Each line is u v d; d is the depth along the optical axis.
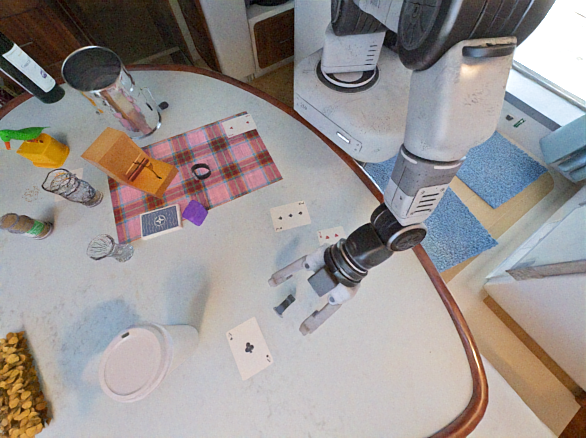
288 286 0.439
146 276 0.450
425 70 0.162
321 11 0.854
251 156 0.564
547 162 1.265
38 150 0.522
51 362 0.393
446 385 0.373
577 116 1.259
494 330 1.024
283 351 0.395
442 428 0.351
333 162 0.555
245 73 1.609
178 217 0.486
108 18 2.197
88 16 2.112
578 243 0.734
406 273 0.446
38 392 0.371
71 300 0.433
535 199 1.291
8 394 0.352
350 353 0.393
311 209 0.505
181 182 0.536
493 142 1.437
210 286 0.441
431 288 0.435
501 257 1.156
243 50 1.472
